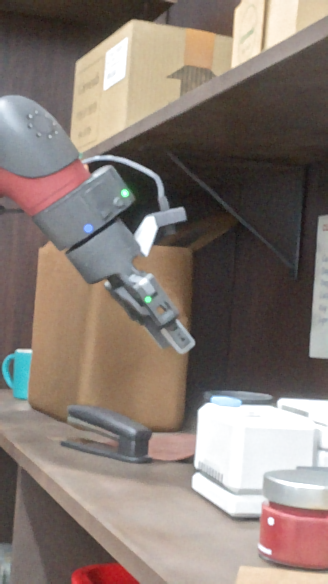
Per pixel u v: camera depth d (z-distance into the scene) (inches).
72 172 40.05
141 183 68.08
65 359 58.79
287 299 56.28
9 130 39.10
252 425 34.09
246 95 38.67
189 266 57.33
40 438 51.25
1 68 78.24
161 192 42.46
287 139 47.59
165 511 34.81
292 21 39.95
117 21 78.74
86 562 51.25
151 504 35.89
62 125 79.85
